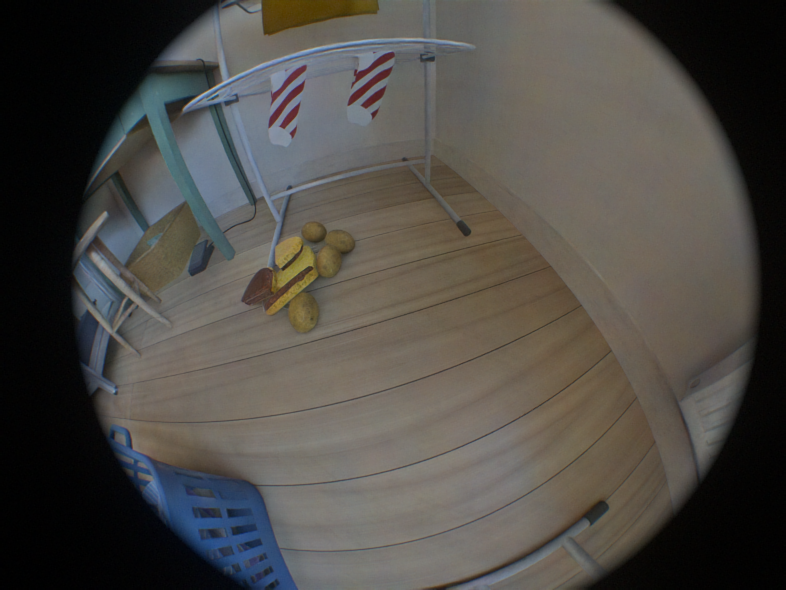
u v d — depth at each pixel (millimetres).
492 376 384
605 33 108
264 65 166
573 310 463
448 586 125
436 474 279
